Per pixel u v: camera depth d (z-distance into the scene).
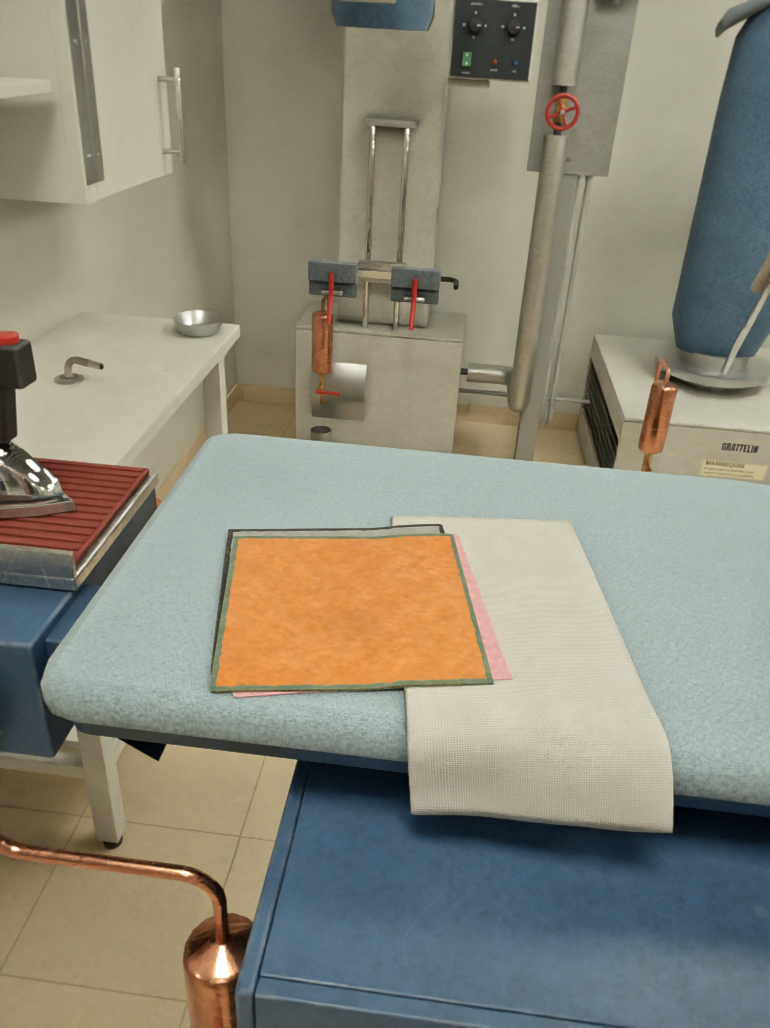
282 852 0.550
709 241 2.321
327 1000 0.467
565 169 2.267
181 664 0.559
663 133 2.647
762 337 2.443
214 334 1.728
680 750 0.513
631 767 0.506
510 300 2.965
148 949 1.307
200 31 2.450
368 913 0.515
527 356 2.455
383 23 1.905
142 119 1.511
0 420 0.708
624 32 2.094
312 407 2.772
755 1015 0.472
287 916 0.510
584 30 2.053
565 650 0.588
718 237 2.302
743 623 0.632
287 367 3.187
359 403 2.738
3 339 0.671
